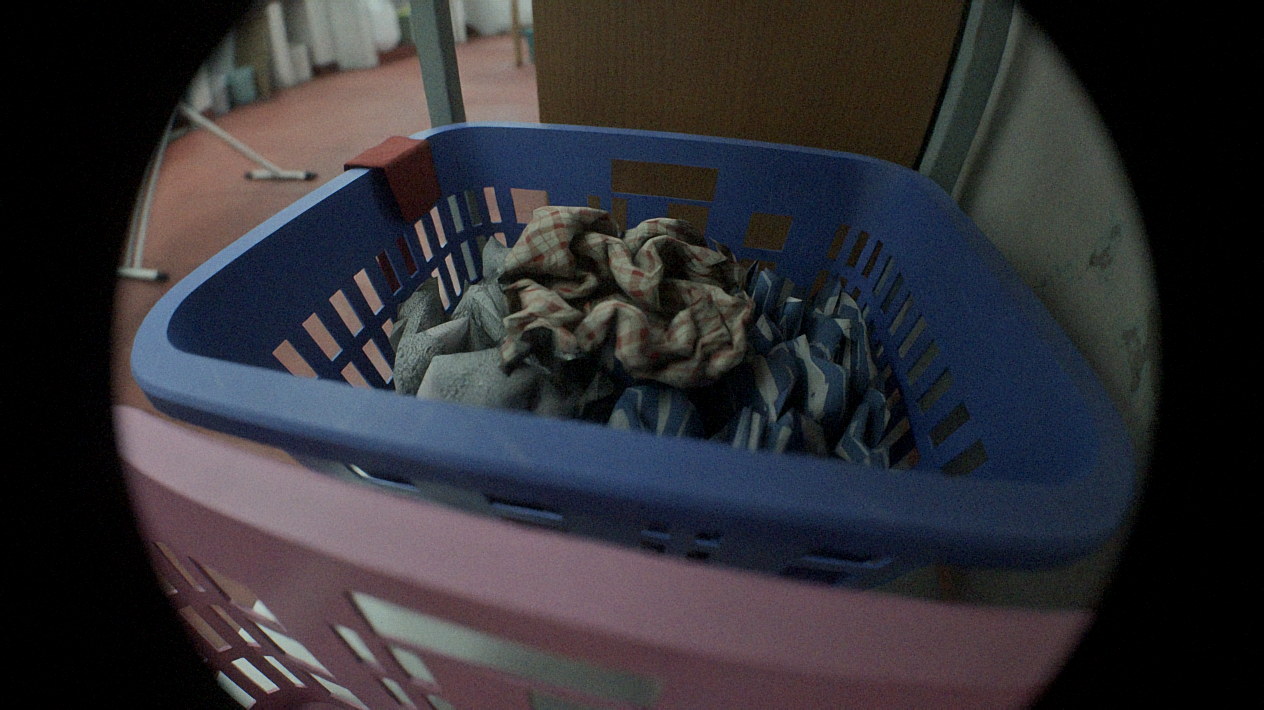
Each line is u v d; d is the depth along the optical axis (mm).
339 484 141
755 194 445
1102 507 139
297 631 182
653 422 294
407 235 404
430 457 153
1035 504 141
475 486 158
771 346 347
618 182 606
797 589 122
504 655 305
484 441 156
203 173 1629
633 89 526
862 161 411
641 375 290
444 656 153
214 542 148
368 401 168
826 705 117
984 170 398
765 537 149
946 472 405
